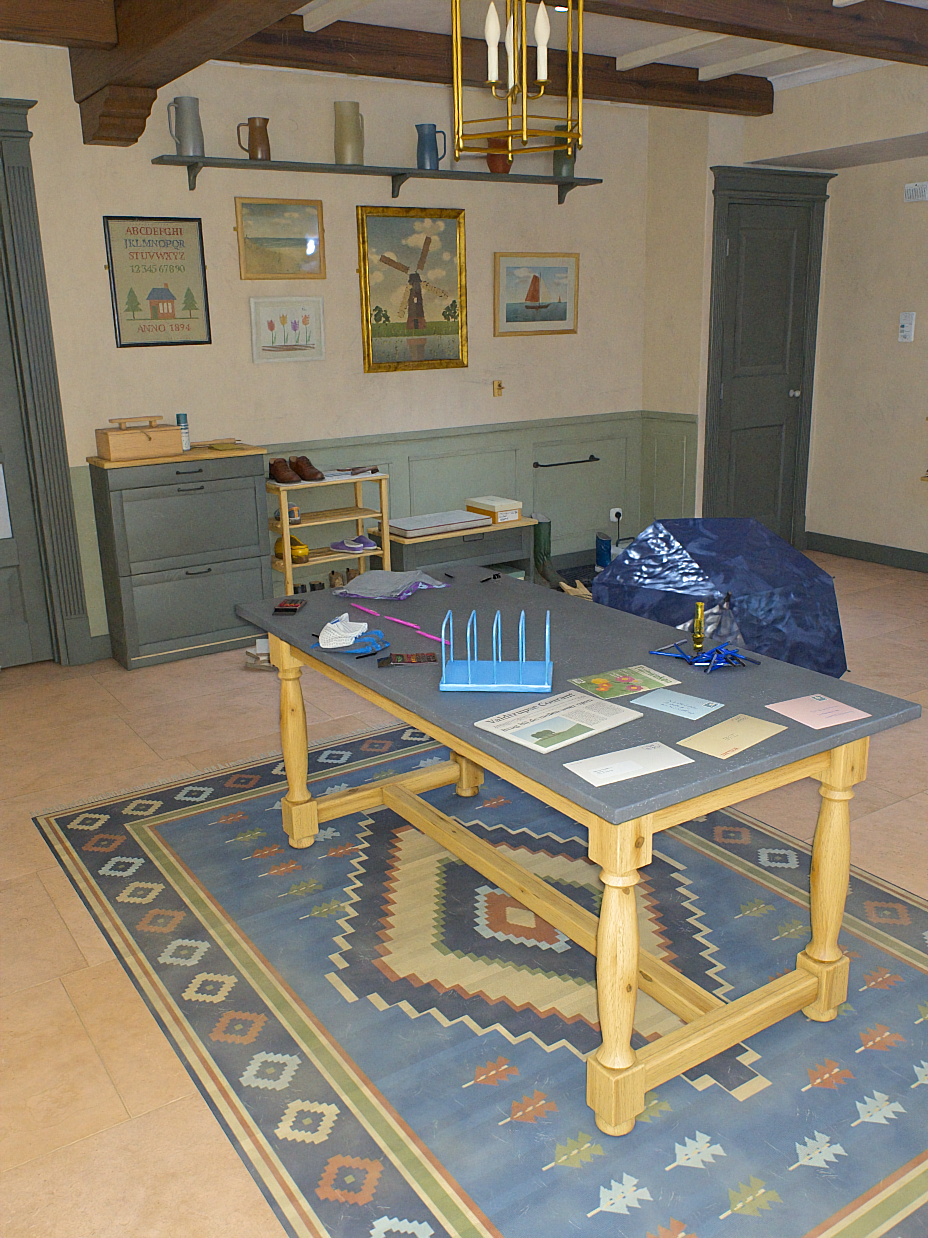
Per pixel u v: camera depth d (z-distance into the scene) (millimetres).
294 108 5229
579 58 2289
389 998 2596
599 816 1858
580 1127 2170
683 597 4132
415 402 5953
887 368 6540
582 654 2641
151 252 4998
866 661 4960
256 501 5246
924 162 6119
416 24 4635
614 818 1821
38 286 4757
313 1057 2396
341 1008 2564
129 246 4939
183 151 4867
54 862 3306
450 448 6144
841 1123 2162
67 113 4690
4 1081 2354
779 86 5906
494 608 3072
